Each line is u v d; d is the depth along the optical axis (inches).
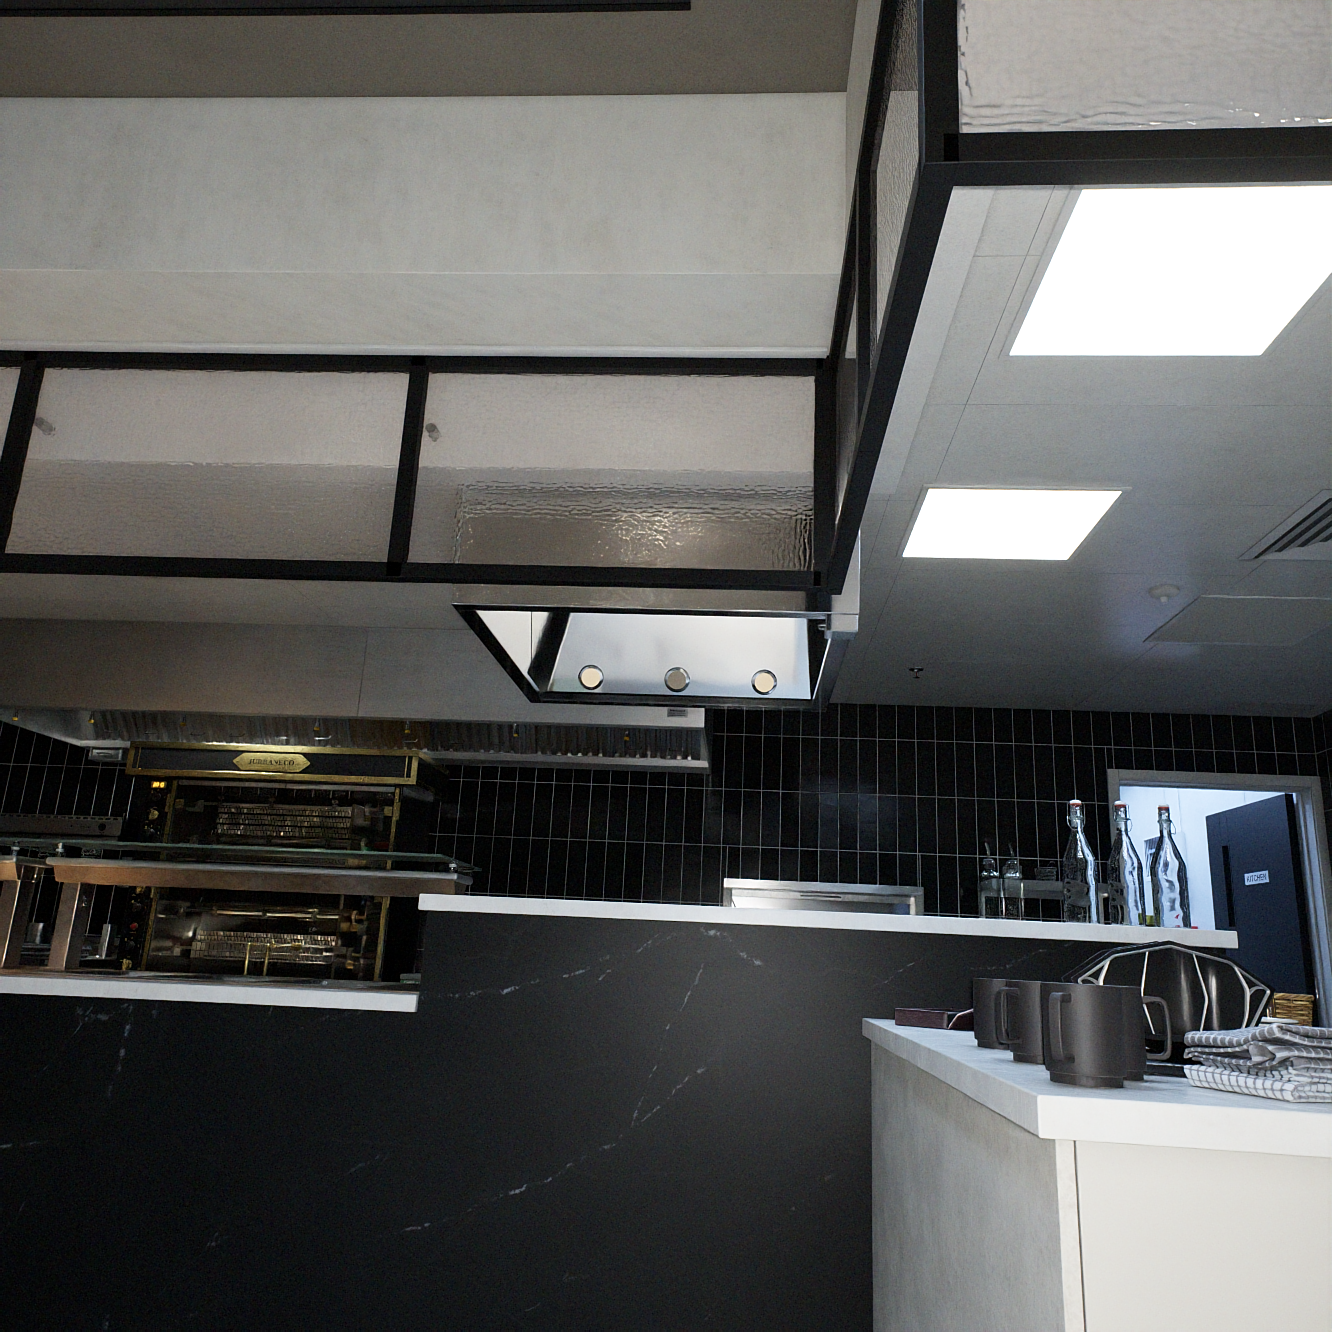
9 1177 105.37
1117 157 53.68
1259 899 238.14
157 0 106.98
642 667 172.28
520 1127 103.48
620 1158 102.18
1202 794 279.43
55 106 119.68
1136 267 87.12
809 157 111.73
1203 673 198.92
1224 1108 42.21
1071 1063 47.46
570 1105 103.70
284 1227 102.53
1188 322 93.99
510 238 111.50
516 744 228.81
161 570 120.45
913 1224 76.48
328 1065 106.14
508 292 113.62
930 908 221.75
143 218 115.05
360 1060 106.06
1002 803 226.42
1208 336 95.88
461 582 119.15
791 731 233.36
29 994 109.88
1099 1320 41.31
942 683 214.35
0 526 123.22
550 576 117.28
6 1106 107.14
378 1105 104.85
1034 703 226.42
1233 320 93.46
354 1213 102.45
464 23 107.66
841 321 112.70
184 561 120.57
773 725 233.97
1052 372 102.89
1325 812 220.74
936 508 133.55
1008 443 116.87
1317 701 214.19
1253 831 241.67
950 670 204.93
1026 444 116.91
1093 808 224.95
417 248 111.91
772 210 110.35
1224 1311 41.14
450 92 116.26
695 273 109.04
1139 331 95.57
